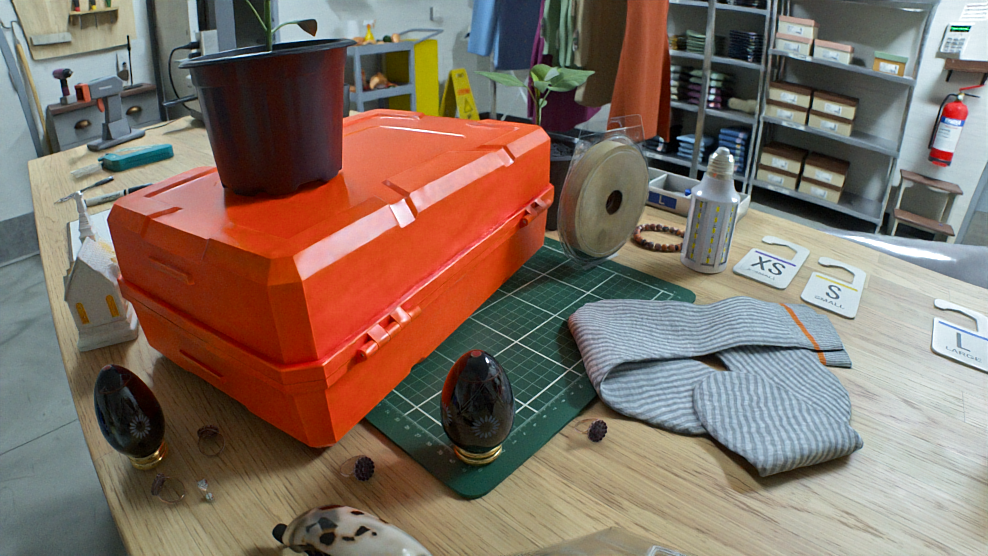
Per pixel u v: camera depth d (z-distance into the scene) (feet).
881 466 0.881
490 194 1.285
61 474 4.012
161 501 0.829
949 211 8.233
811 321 1.340
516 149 1.388
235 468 0.927
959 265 3.162
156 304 0.998
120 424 0.805
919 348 1.235
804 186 9.900
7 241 7.858
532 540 0.816
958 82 7.850
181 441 0.975
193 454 0.947
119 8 8.053
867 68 8.379
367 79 12.242
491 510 0.874
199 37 4.242
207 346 0.937
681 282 1.599
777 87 9.572
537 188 1.549
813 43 9.023
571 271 1.637
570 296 1.503
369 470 0.929
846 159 10.090
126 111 8.005
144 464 0.882
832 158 9.931
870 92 9.158
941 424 0.964
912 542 0.718
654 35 6.639
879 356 1.217
